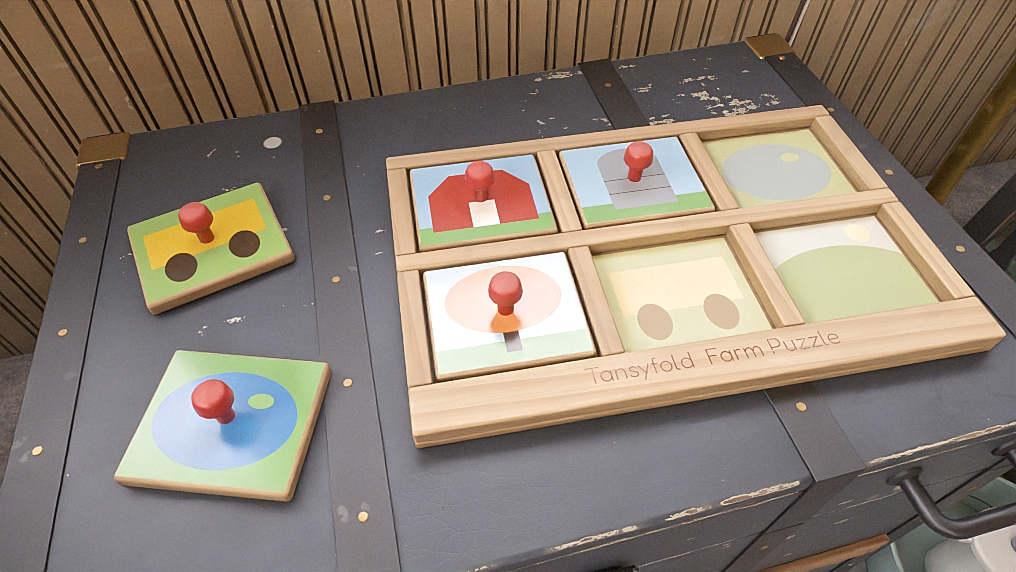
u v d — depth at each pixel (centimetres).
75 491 33.3
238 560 31.1
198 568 30.9
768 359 36.0
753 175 47.1
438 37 70.8
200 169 48.9
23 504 32.7
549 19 72.5
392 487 33.4
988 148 113.6
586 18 73.8
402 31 69.8
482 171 41.8
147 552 31.4
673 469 33.9
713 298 40.1
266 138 51.1
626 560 36.9
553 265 40.4
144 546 31.6
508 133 51.4
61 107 66.0
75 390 36.8
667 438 35.0
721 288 40.6
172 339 39.2
